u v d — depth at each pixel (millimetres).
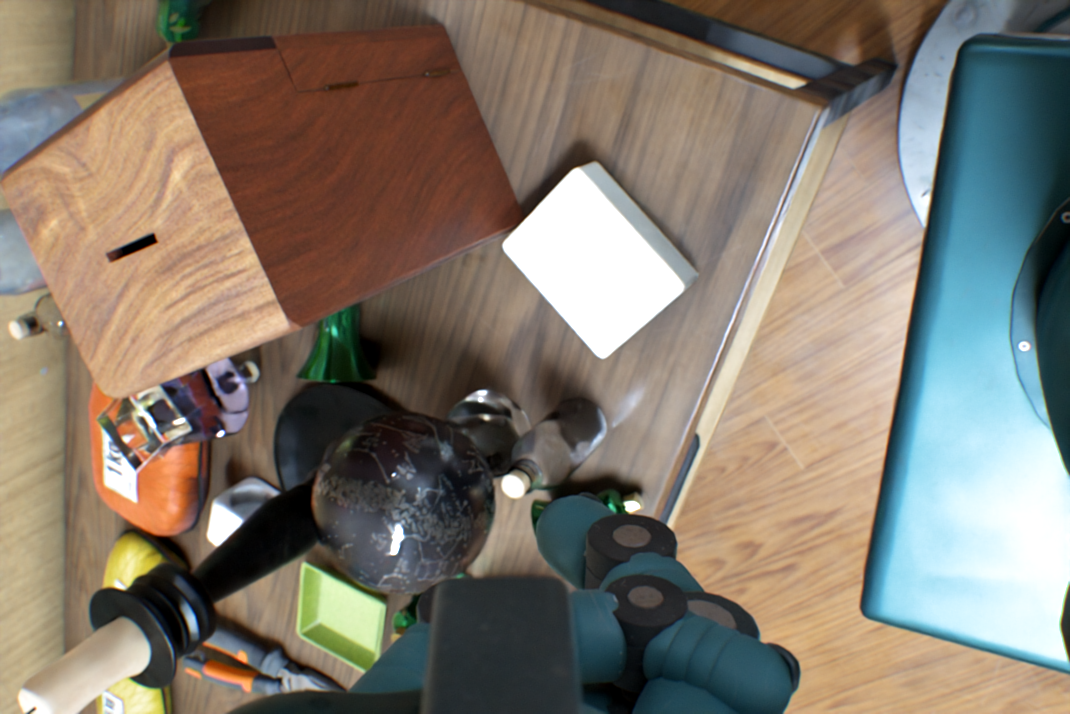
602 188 544
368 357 699
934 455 464
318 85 465
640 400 606
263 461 793
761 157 518
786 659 164
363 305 685
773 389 1352
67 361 875
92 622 564
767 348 1335
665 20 1046
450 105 560
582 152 566
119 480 796
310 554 807
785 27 1177
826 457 1350
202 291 425
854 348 1278
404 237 491
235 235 404
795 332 1308
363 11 601
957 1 1039
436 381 678
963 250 425
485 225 558
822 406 1327
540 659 86
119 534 933
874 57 1141
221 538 770
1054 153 395
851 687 1461
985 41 396
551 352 624
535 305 618
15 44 691
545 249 568
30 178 455
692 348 577
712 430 1176
